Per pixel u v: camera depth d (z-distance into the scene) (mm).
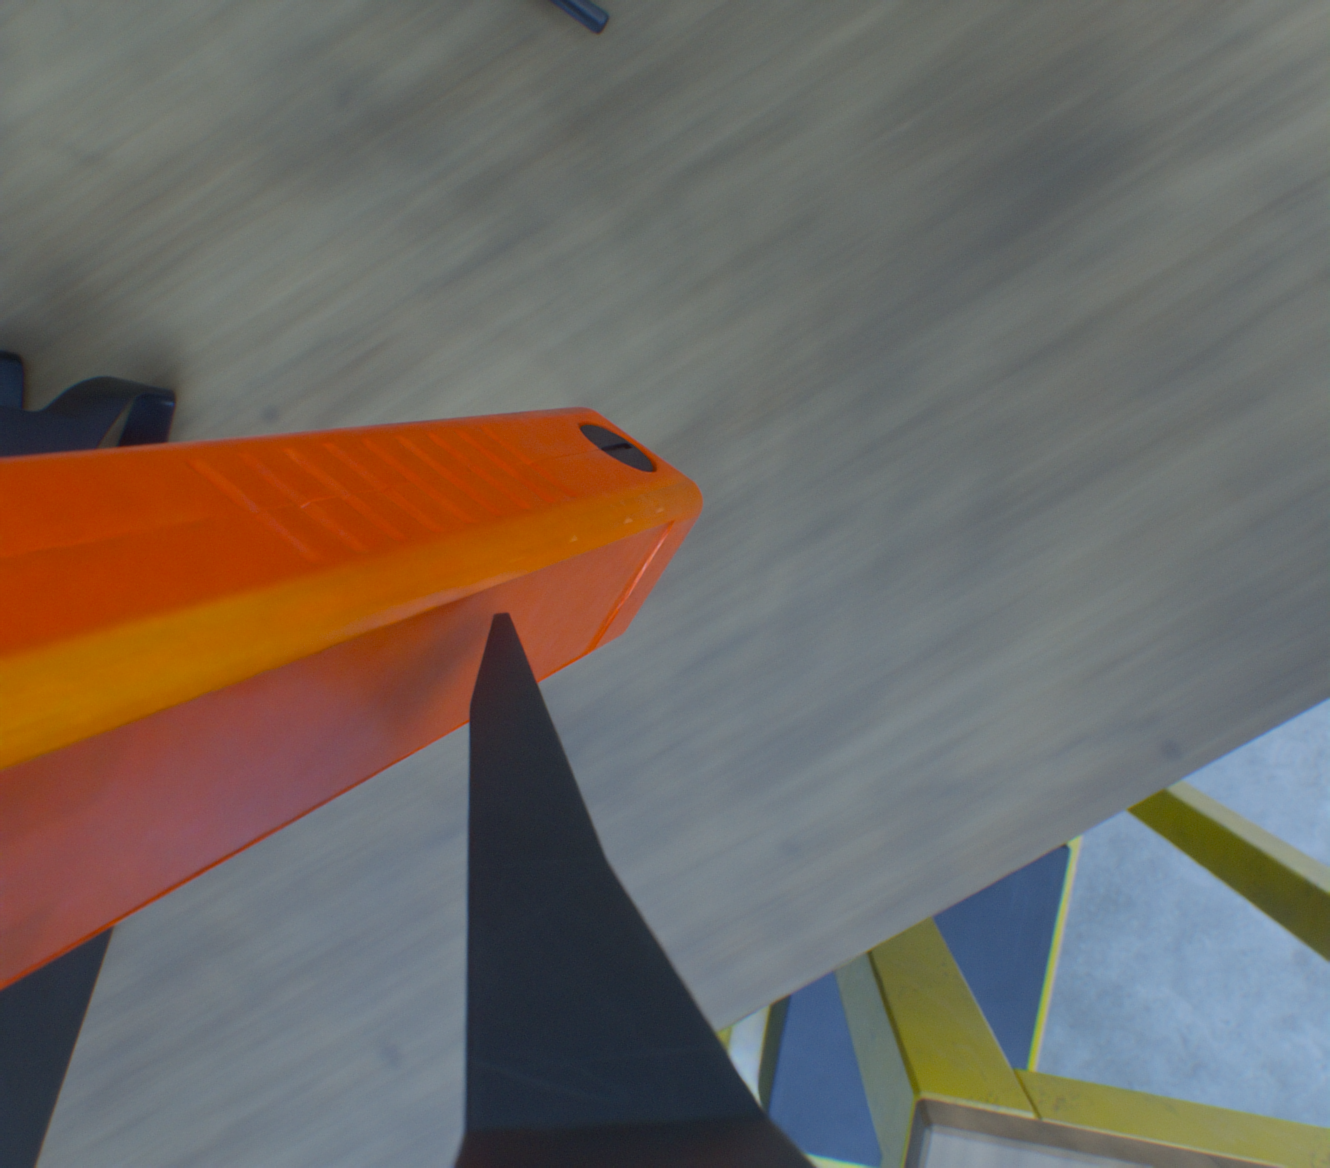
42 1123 100
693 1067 63
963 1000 374
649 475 157
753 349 269
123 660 69
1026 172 262
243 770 88
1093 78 259
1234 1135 316
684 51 265
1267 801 1149
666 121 267
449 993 284
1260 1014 1162
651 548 156
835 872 275
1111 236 261
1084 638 268
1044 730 269
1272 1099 1167
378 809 282
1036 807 271
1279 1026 1162
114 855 79
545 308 271
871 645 271
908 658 271
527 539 117
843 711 272
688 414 271
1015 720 270
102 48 275
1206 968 1163
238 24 272
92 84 275
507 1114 62
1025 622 268
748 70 265
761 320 268
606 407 272
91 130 276
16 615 67
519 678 100
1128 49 259
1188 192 260
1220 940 1160
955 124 262
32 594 70
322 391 276
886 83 263
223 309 277
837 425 268
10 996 96
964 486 267
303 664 85
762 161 266
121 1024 290
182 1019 289
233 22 272
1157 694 267
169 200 276
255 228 275
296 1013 287
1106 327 263
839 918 276
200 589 79
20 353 281
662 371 270
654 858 278
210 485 92
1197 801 776
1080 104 260
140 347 279
